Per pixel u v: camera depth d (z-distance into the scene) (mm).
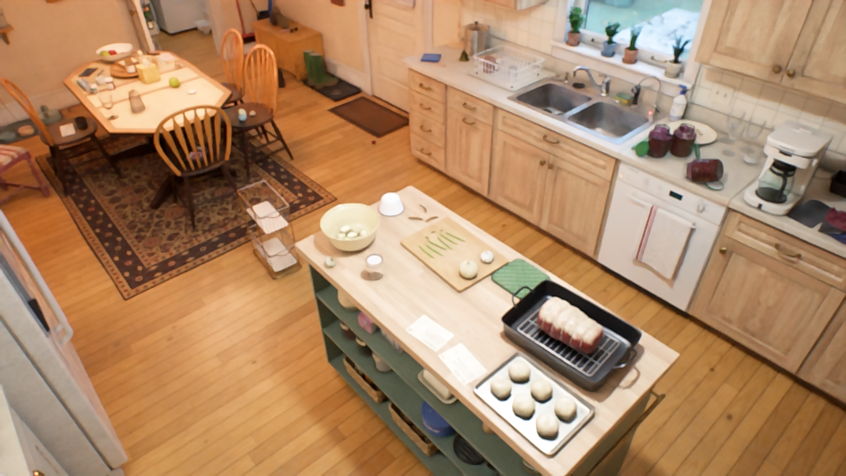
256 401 2877
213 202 4292
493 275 2239
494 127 3709
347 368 2820
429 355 1942
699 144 3030
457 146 4076
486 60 3730
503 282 2203
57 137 4282
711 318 3022
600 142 3071
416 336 2011
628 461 2571
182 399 2897
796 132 2433
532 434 1693
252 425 2768
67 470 2309
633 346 1853
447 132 4116
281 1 6356
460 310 2106
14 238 2068
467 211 4129
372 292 2193
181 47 7011
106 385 2976
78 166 4769
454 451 2219
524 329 1989
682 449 2610
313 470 2575
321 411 2822
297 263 3718
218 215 4157
